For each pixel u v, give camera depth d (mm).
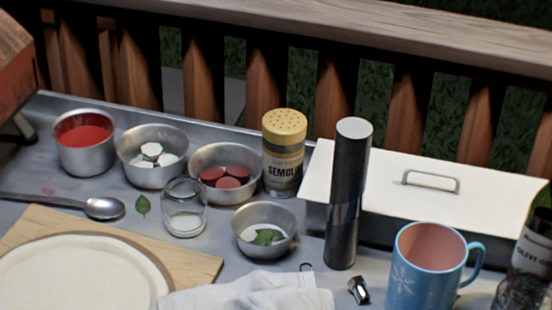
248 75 1571
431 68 1433
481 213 1082
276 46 1547
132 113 1319
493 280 1085
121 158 1195
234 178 1214
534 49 1373
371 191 1114
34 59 1238
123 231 1122
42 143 1307
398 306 990
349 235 1051
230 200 1185
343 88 1556
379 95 4174
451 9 5114
